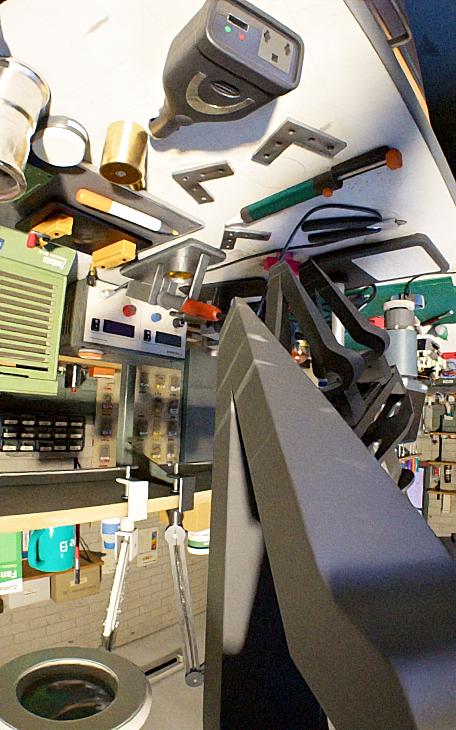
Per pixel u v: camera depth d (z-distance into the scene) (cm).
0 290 50.2
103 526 85.0
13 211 43.0
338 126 29.4
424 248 47.9
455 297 69.5
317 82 24.9
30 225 45.1
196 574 335.9
